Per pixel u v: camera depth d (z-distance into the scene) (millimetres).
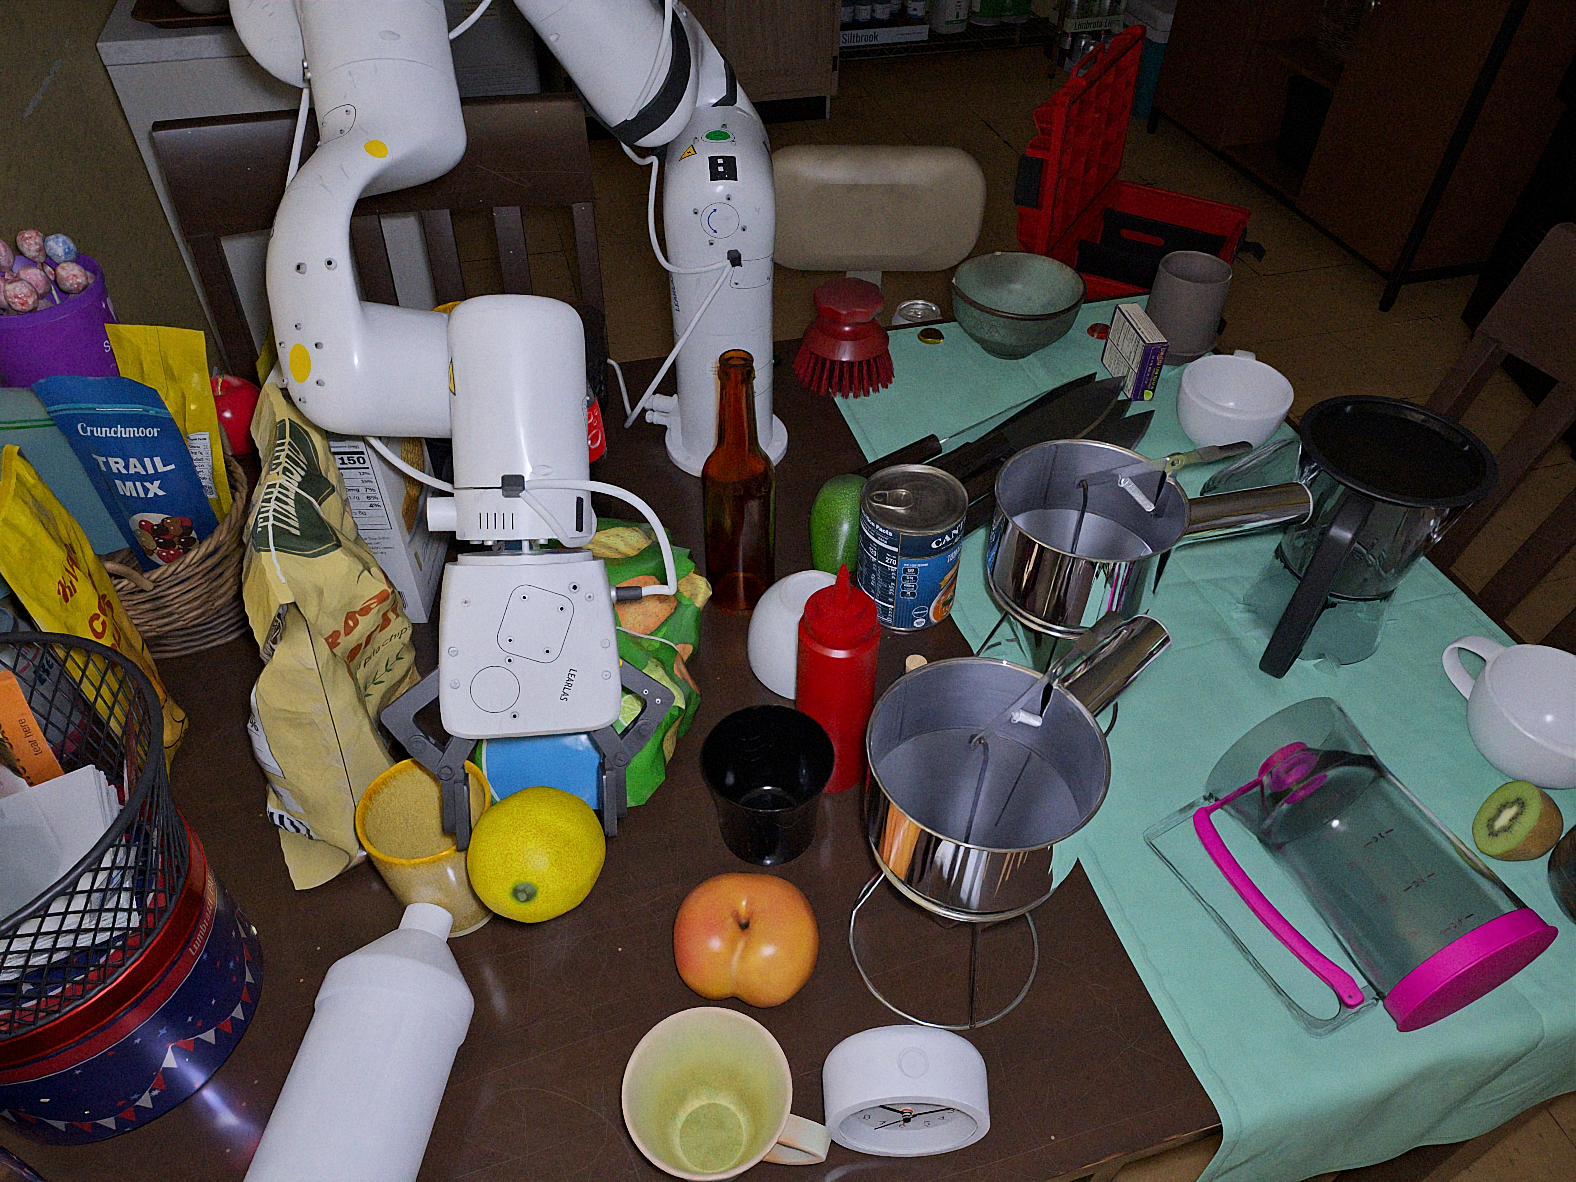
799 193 1467
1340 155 2865
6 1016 546
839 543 946
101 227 1359
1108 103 2538
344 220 579
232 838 774
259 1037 672
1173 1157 1345
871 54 3812
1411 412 858
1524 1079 754
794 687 863
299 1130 553
